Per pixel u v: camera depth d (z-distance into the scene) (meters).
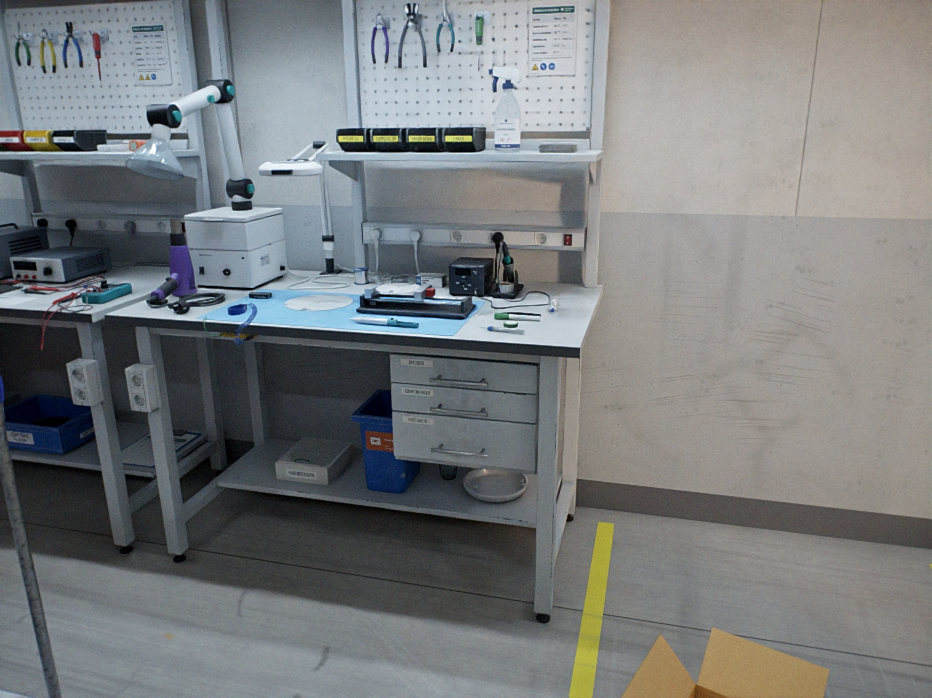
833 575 2.437
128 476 3.162
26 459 2.929
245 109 2.764
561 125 2.484
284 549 2.615
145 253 3.066
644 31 2.334
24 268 2.682
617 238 2.544
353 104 2.558
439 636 2.170
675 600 2.320
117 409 3.351
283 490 2.640
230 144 2.527
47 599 2.356
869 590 2.359
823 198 2.340
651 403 2.685
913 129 2.221
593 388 2.726
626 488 2.809
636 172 2.465
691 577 2.434
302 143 2.744
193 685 1.992
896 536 2.593
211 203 2.917
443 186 2.652
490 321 2.130
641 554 2.564
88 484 3.096
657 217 2.489
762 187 2.377
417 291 2.168
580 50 2.334
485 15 2.376
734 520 2.733
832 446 2.560
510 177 2.579
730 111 2.337
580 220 2.559
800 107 2.283
